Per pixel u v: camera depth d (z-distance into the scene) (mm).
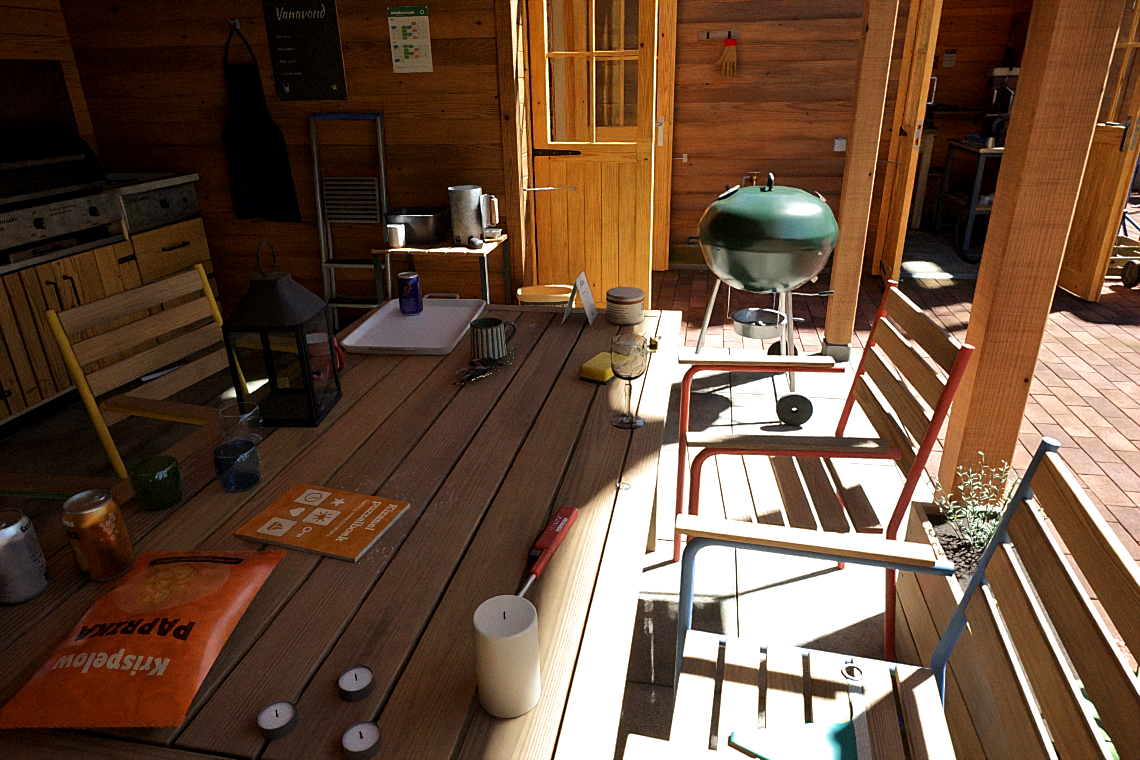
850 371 3570
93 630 814
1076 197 1467
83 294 3316
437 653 853
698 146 5122
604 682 808
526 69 3779
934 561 1130
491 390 1564
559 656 845
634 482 1202
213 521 1118
